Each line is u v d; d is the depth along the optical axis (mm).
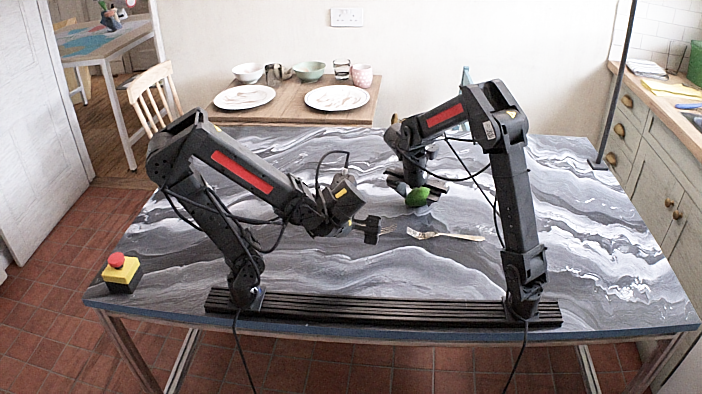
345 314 863
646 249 1002
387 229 1097
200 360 1634
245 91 1873
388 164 1366
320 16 1917
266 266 1007
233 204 1211
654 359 902
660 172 1428
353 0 1857
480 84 761
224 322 887
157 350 1665
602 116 1983
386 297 896
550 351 1618
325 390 1532
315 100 1754
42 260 2099
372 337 867
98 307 920
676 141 1315
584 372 1300
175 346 1686
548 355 1605
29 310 1795
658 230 1422
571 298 891
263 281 967
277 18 1945
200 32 2022
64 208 2428
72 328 1728
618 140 1805
